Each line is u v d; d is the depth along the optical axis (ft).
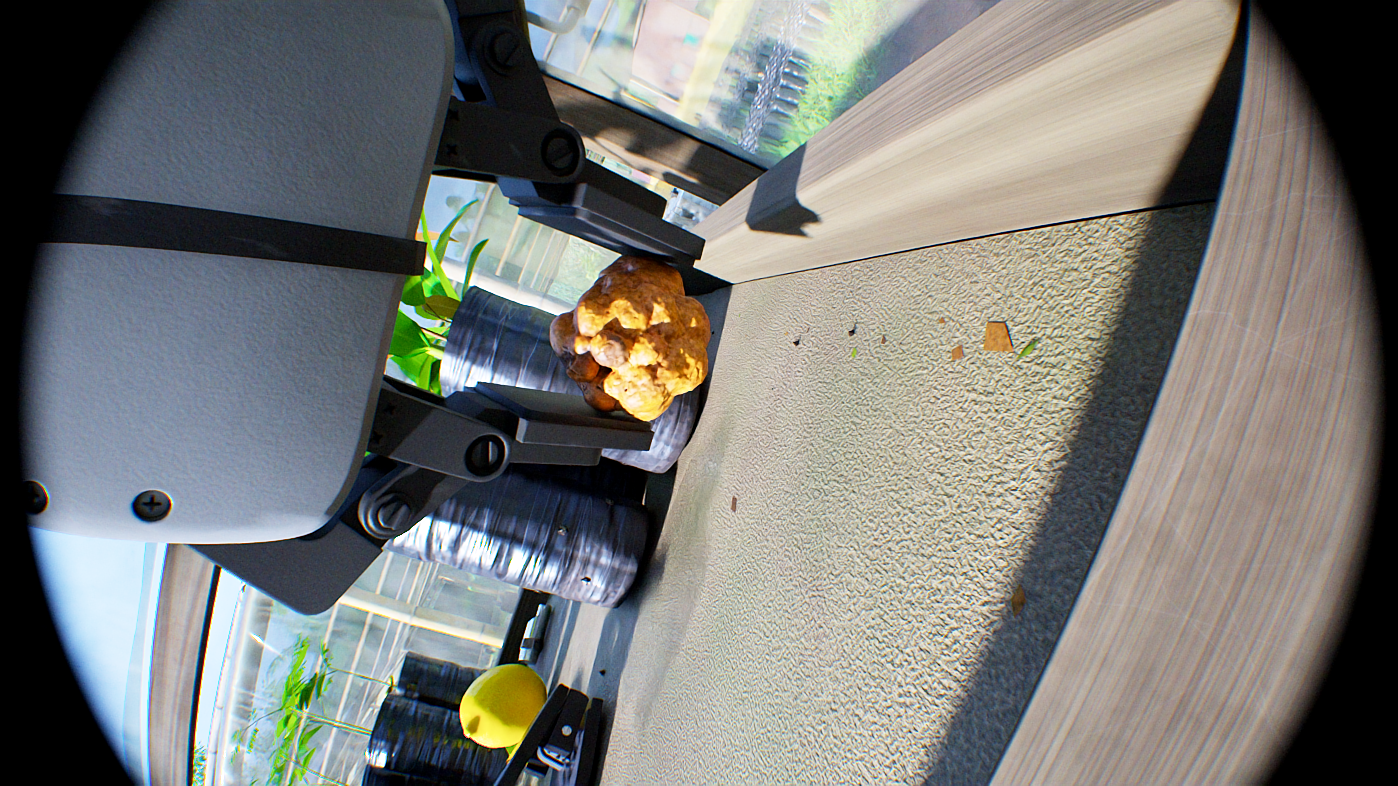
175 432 0.251
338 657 18.492
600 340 0.437
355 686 25.019
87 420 0.221
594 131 2.331
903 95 0.383
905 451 0.453
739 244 0.821
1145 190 0.296
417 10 0.285
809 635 0.486
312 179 0.268
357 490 0.385
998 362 0.392
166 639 2.529
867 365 0.557
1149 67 0.208
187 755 2.614
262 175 0.250
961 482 0.386
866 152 0.415
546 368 1.010
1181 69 0.200
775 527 0.618
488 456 0.412
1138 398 0.284
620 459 1.114
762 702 0.522
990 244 0.443
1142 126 0.246
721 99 22.945
